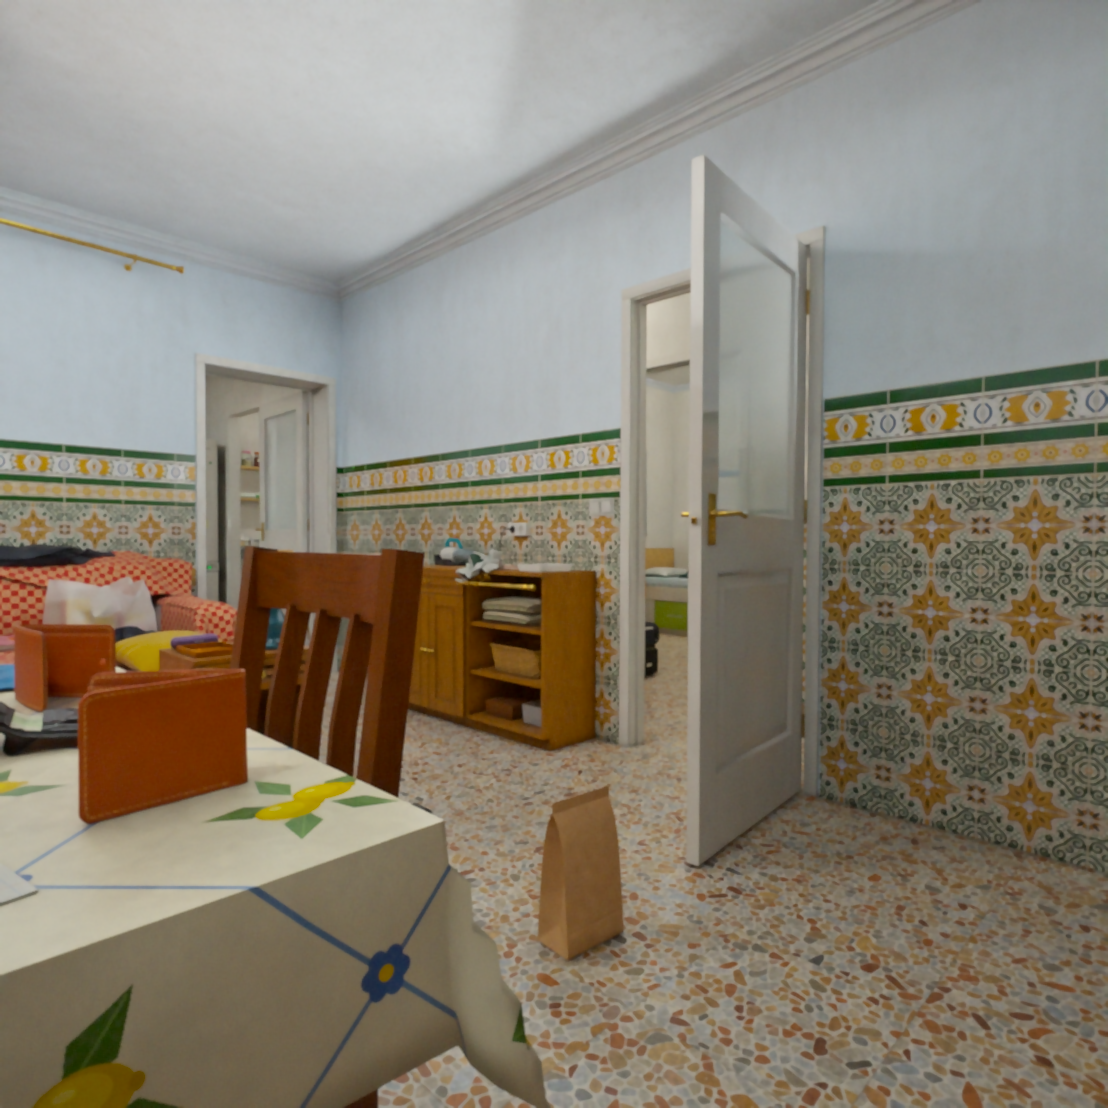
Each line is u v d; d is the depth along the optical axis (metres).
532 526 3.640
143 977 0.343
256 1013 0.380
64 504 3.846
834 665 2.540
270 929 0.388
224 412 6.552
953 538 2.262
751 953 1.604
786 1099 1.185
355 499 4.888
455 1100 1.180
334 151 3.216
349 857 0.426
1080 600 2.032
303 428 5.130
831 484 2.539
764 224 2.293
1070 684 2.052
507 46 2.528
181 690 0.510
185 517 4.286
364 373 4.799
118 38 2.494
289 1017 0.393
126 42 2.514
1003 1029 1.357
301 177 3.447
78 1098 0.322
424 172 3.397
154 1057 0.344
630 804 2.507
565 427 3.477
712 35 2.470
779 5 2.330
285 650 0.954
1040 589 2.100
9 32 2.466
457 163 3.315
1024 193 2.123
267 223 3.950
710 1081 1.224
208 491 6.415
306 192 3.596
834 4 2.325
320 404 5.016
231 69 2.657
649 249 3.104
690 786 2.026
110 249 3.854
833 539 2.536
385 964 0.437
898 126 2.371
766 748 2.378
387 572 0.757
